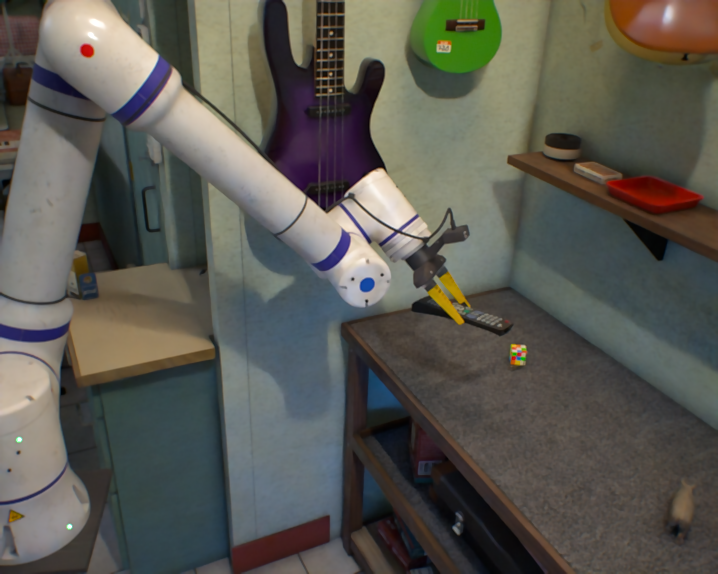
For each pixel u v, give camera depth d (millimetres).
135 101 971
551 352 1755
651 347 1629
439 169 1789
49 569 1126
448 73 1679
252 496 1991
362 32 1537
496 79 1748
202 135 1038
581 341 1808
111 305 1887
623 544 1208
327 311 1826
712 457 1420
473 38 1544
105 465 1808
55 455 1133
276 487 2018
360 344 1758
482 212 1917
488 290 2058
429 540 1612
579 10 1642
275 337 1787
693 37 1034
